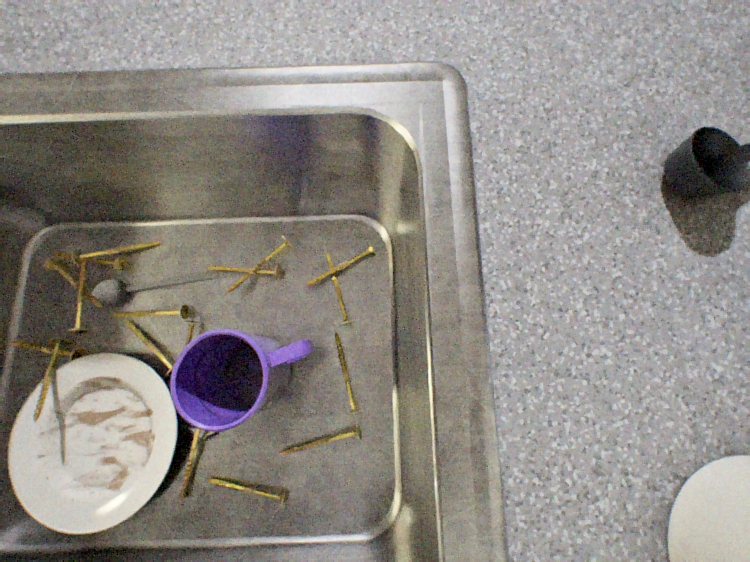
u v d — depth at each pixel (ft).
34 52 0.868
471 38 0.874
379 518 1.165
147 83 0.838
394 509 1.167
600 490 0.674
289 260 1.338
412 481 0.959
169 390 1.243
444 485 0.669
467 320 0.726
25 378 1.255
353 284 1.319
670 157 0.757
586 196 0.791
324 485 1.185
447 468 0.675
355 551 1.101
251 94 0.835
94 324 1.292
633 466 0.682
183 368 0.985
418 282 0.821
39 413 1.103
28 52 0.868
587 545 0.656
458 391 0.702
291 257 1.340
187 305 1.287
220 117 0.839
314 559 1.069
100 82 0.837
